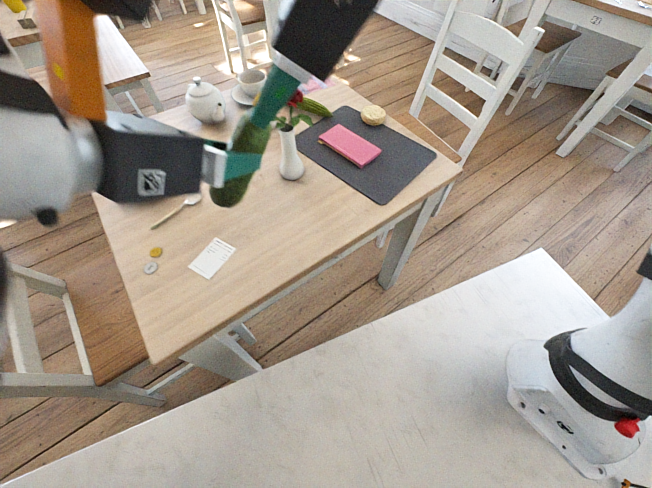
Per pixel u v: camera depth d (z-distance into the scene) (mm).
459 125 2038
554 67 2030
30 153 159
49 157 166
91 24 182
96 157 199
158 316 506
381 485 454
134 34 2794
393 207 649
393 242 1030
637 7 1330
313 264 568
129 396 859
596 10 1414
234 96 861
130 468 463
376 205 652
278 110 313
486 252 1454
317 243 594
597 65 2186
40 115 164
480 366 553
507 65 1846
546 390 457
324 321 1252
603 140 1960
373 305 1294
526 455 477
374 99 2209
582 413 431
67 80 184
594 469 461
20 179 158
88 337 768
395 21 3010
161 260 568
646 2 1357
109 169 205
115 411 1059
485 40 971
